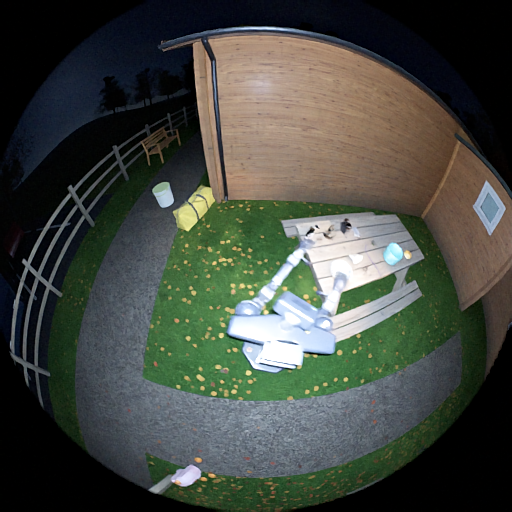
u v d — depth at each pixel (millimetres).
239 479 465
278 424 1044
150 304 1850
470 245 1329
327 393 1227
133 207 3043
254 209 2861
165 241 2465
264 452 795
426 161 1824
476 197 1025
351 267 1324
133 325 1654
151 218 2797
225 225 2645
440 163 1704
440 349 1130
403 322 1588
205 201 2660
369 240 1502
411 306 1703
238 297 1956
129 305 1811
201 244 2426
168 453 630
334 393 1212
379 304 1385
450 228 1938
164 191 2725
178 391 1241
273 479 461
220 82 1462
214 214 2801
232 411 1150
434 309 1574
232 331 775
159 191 2689
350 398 1135
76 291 1809
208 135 2008
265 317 820
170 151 4854
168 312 1809
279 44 992
